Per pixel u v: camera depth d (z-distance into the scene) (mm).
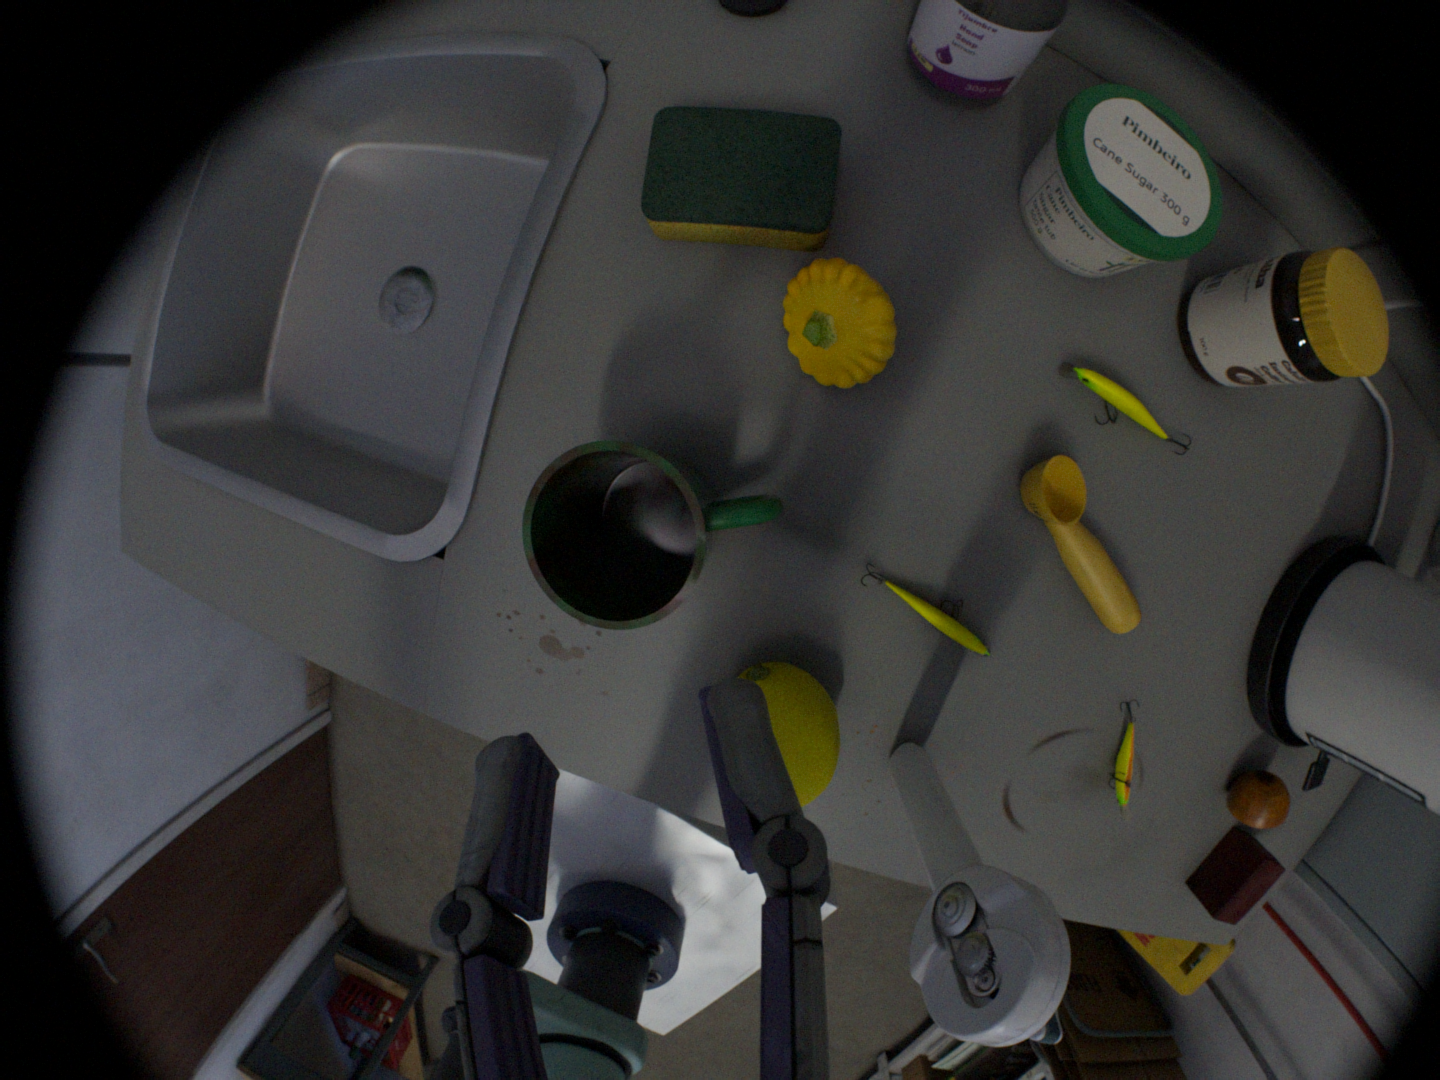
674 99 199
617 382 259
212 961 940
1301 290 137
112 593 552
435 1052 2226
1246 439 250
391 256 330
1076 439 260
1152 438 256
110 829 594
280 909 1293
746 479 277
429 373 371
